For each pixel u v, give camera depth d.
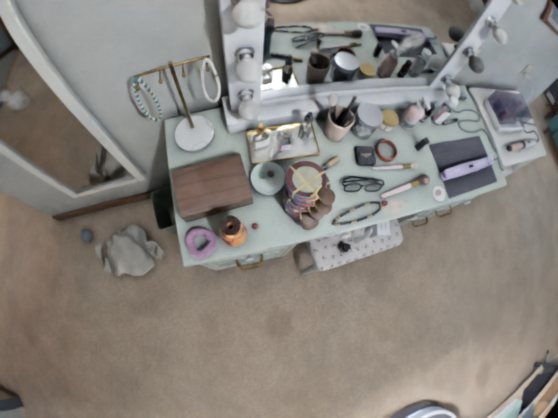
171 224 1.584
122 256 1.473
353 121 0.839
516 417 1.028
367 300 1.546
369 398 1.396
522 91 1.170
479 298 1.563
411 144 0.947
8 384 1.170
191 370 1.405
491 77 1.027
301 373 1.431
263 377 1.417
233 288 1.534
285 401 1.383
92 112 0.790
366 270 1.588
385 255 1.613
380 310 1.534
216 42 0.683
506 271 1.615
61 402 1.241
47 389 1.251
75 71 0.600
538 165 1.873
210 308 1.500
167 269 1.539
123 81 0.715
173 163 0.887
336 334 1.493
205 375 1.403
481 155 0.955
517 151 1.011
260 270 1.564
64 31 0.459
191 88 0.843
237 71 0.608
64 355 1.348
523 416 0.815
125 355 1.396
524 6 0.484
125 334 1.429
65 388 1.281
